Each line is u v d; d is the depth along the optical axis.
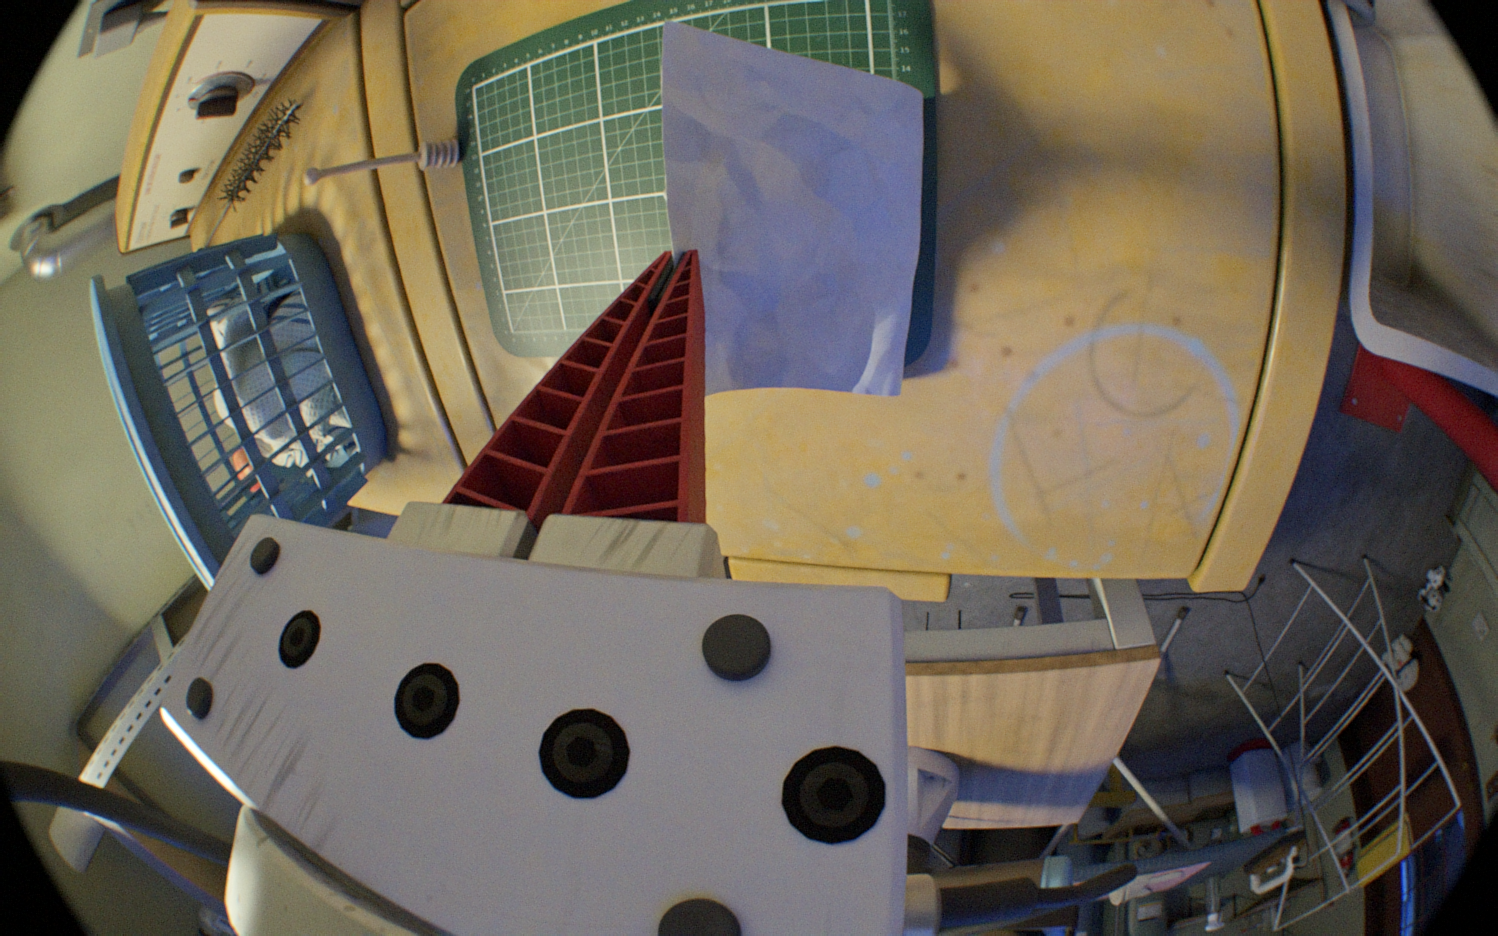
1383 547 0.815
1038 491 0.281
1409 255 0.232
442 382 0.389
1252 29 0.094
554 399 0.103
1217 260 0.176
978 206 0.213
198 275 0.290
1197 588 0.276
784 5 0.181
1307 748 1.289
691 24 0.196
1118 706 0.311
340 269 0.361
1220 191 0.157
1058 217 0.202
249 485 0.554
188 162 0.256
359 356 0.409
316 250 0.345
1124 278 0.204
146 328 0.292
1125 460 0.252
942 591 0.343
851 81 0.171
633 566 0.067
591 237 0.279
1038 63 0.163
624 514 0.078
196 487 0.230
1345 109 0.109
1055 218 0.202
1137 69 0.144
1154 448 0.241
